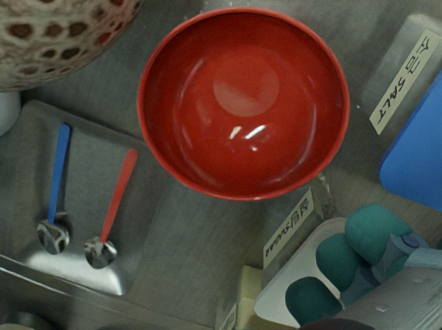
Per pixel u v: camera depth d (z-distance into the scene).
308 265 0.202
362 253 0.116
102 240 0.266
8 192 0.252
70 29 0.108
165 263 0.307
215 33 0.202
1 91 0.122
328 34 0.230
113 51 0.215
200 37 0.198
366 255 0.114
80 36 0.115
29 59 0.106
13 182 0.248
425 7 0.229
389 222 0.114
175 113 0.216
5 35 0.092
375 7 0.225
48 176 0.248
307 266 0.203
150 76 0.181
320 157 0.219
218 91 0.229
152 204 0.258
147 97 0.187
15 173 0.225
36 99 0.221
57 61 0.117
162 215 0.281
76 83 0.221
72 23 0.107
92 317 0.334
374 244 0.111
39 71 0.115
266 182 0.228
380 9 0.226
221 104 0.234
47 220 0.258
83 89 0.223
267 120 0.243
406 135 0.171
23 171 0.230
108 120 0.237
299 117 0.237
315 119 0.229
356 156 0.278
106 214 0.272
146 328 0.351
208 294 0.333
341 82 0.192
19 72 0.109
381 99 0.214
